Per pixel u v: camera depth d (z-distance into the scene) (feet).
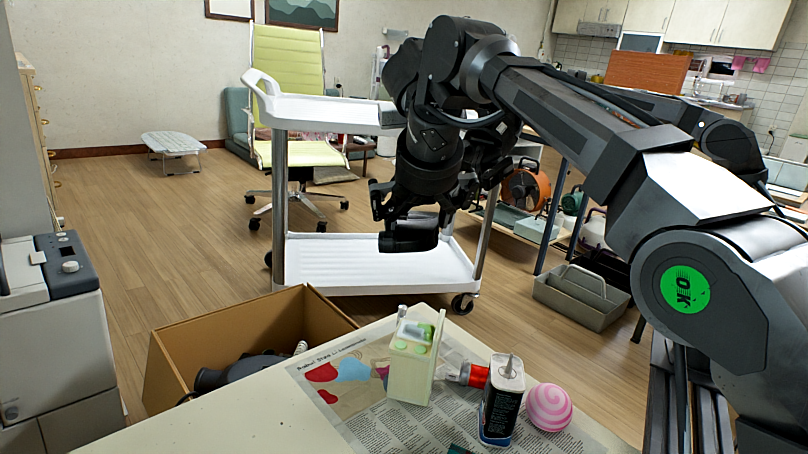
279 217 5.280
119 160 11.322
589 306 7.072
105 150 11.463
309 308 4.220
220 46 12.467
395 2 15.898
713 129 2.053
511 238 9.543
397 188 1.699
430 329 2.233
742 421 0.676
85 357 3.333
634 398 5.373
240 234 8.233
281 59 8.824
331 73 15.161
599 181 0.868
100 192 9.291
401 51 1.501
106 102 11.129
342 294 5.887
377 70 14.385
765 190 2.034
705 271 0.670
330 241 7.210
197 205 9.245
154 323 5.634
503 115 1.226
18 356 3.030
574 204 9.628
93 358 3.375
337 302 6.540
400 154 1.543
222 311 3.702
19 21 9.561
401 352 2.125
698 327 0.686
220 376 3.466
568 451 2.067
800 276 0.639
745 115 17.468
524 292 7.450
